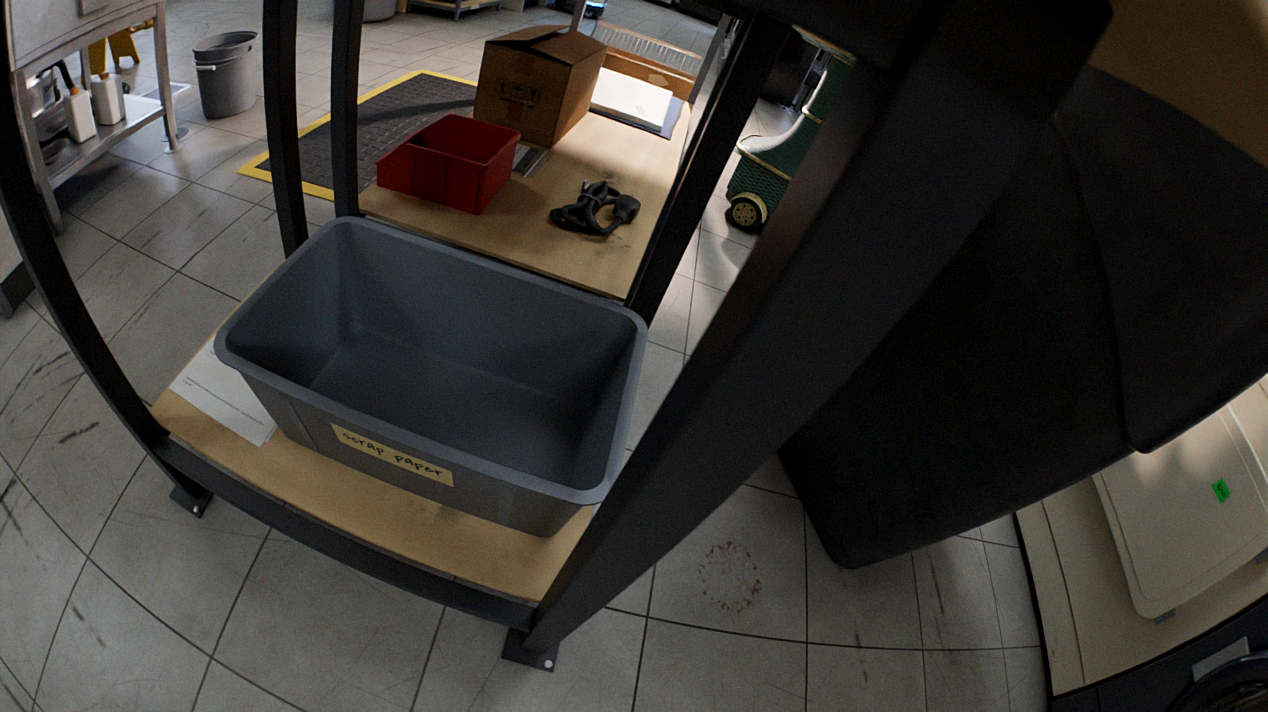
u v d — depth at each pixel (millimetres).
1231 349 267
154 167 973
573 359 692
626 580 300
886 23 79
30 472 362
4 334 429
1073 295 469
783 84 3576
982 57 75
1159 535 666
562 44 1230
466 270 612
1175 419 345
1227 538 471
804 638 789
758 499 986
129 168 924
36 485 361
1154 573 638
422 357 705
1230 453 531
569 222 1055
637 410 1045
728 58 591
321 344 605
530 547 574
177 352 697
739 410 162
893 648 815
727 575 842
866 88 100
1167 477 700
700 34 5606
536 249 985
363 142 1402
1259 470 437
